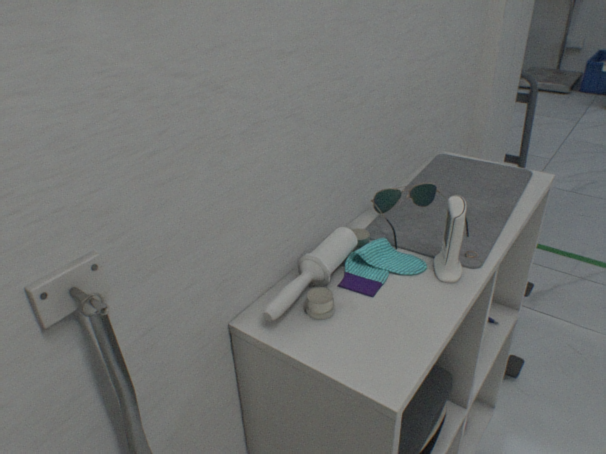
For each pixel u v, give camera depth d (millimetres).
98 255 509
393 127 1021
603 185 2789
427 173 1148
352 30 794
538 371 1670
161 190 568
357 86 857
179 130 564
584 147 3248
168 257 607
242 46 607
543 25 4636
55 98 439
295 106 729
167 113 543
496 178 1115
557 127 3567
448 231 785
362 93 878
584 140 3348
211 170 624
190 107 567
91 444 592
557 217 2511
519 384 1626
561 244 2305
